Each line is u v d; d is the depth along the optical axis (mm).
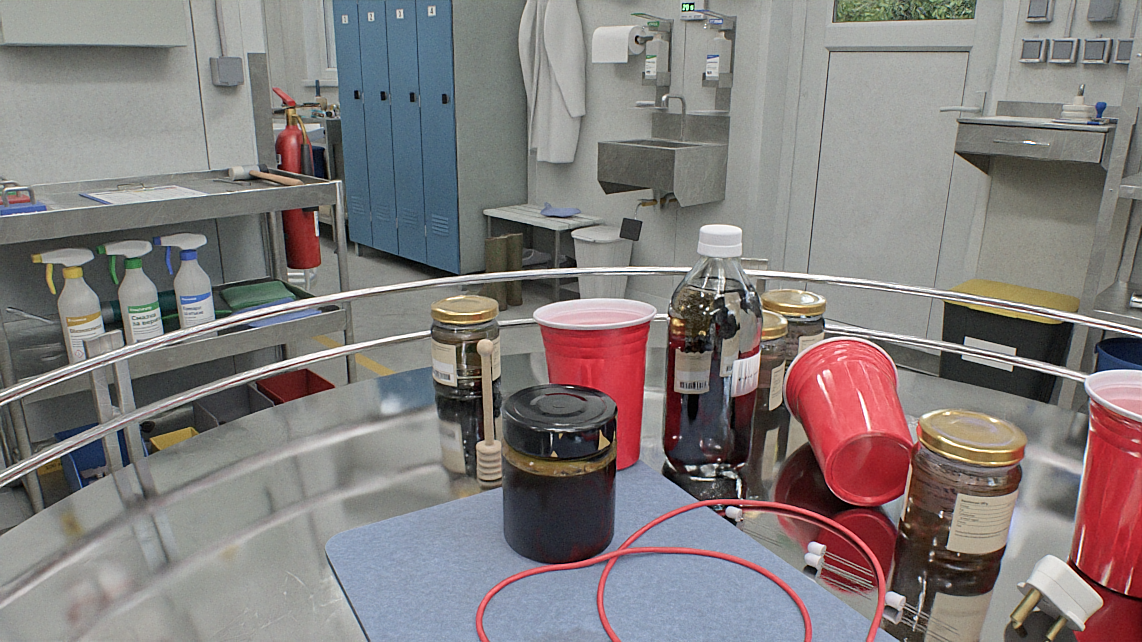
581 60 3806
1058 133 2131
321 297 734
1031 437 665
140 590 454
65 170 1906
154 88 2005
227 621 430
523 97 4190
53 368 1647
